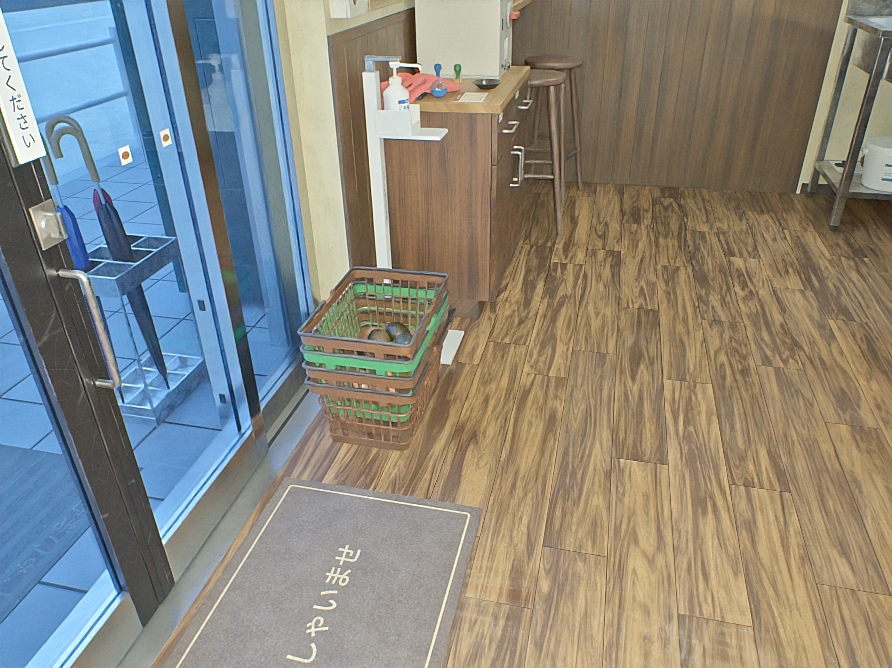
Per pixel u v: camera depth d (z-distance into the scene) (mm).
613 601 1496
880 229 3306
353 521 1711
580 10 3582
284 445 1978
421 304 2144
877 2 3256
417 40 2578
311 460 1923
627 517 1710
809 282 2826
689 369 2283
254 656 1393
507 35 2664
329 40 1898
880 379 2209
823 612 1460
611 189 3908
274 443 1986
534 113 3895
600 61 3680
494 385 2225
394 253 2556
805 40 3410
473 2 2467
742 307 2651
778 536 1646
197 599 1523
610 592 1516
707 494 1774
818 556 1591
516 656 1386
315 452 1952
